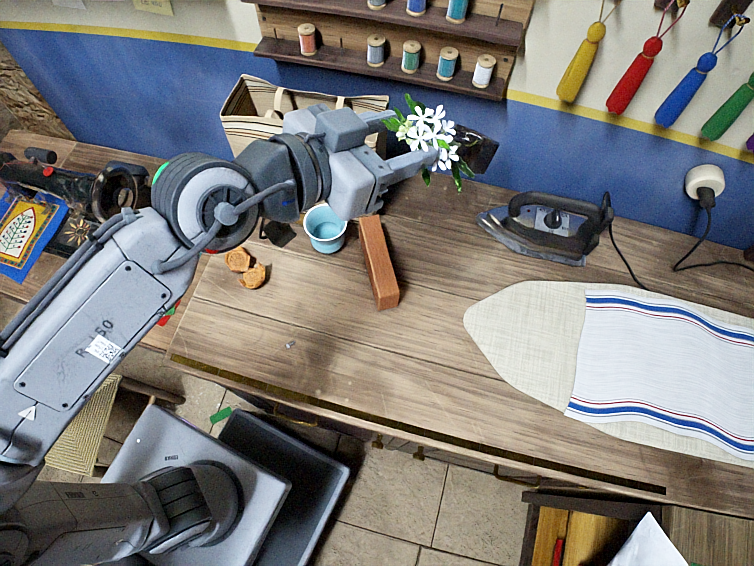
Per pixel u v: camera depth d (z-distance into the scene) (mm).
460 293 842
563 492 1332
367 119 421
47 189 827
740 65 553
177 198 279
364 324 814
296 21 699
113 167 798
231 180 293
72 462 1067
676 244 893
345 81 814
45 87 1065
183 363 778
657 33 522
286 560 1142
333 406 747
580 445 715
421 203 935
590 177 855
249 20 738
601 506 924
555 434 724
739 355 708
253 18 733
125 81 970
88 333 270
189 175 279
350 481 1464
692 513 658
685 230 902
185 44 824
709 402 672
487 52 658
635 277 851
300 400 751
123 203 821
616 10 552
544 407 745
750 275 860
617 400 678
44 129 1274
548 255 860
